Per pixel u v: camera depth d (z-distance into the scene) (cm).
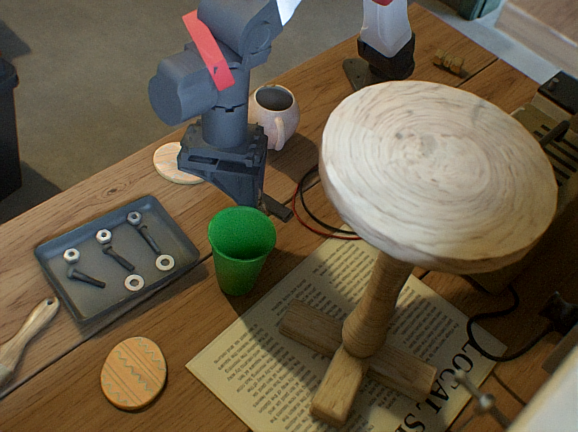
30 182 208.8
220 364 83.2
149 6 272.9
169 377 81.6
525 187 58.8
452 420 82.9
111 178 99.6
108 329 84.4
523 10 46.2
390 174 57.5
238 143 83.2
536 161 61.1
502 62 131.3
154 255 91.9
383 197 55.8
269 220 85.3
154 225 95.0
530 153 61.7
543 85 110.4
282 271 93.5
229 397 80.7
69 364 80.9
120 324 85.1
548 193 58.7
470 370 87.5
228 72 74.3
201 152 82.6
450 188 57.5
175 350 83.9
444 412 83.3
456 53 131.1
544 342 92.2
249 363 83.8
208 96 75.1
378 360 83.1
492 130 62.9
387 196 55.9
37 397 77.8
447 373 86.8
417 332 90.0
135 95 239.5
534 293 97.2
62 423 76.4
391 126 61.4
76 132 224.5
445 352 88.7
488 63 130.6
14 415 76.2
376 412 82.1
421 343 89.0
